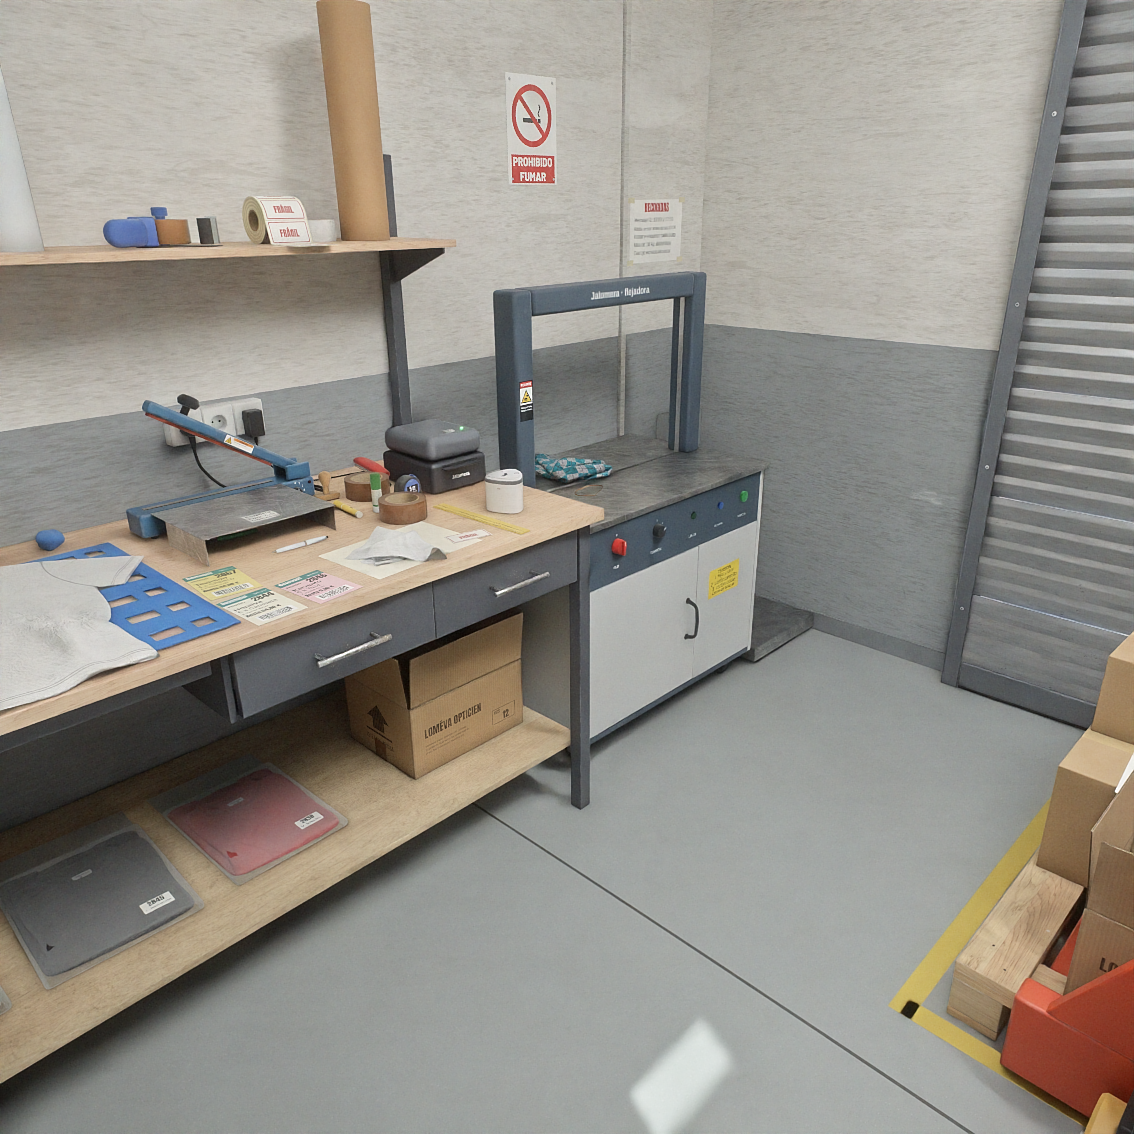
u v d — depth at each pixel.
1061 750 2.856
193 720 2.489
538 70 2.758
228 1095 1.788
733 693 3.189
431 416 2.801
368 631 1.850
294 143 2.277
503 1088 1.790
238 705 1.692
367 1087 1.797
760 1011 1.951
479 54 2.596
